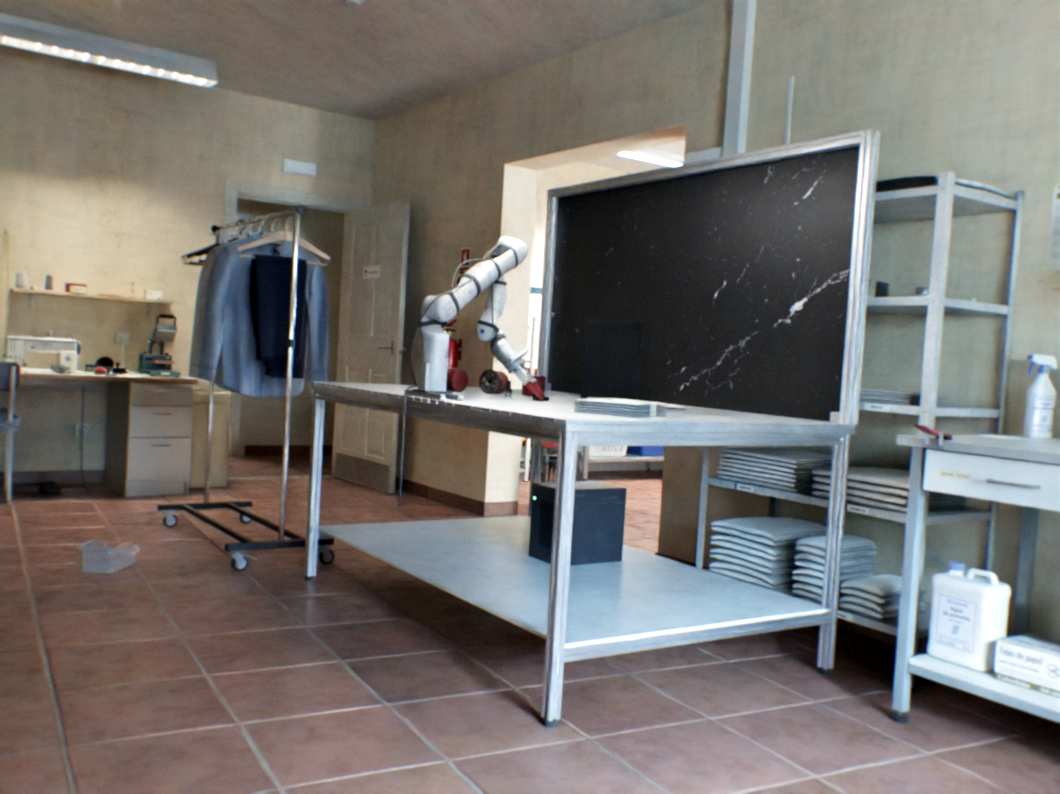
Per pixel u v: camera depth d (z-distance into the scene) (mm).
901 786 2531
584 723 2826
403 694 2972
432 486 6815
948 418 3685
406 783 2370
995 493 2750
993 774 2648
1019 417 3468
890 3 3930
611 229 4530
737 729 2853
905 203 3448
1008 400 3501
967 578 2958
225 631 3502
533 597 3298
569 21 5116
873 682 3368
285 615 3747
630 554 4128
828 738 2828
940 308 3233
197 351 4688
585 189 4636
